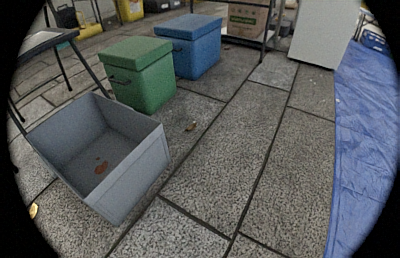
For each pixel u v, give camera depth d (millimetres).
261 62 1354
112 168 675
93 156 715
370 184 604
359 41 1988
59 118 610
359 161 688
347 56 1552
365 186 601
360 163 680
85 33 1926
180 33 981
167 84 948
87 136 750
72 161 693
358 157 703
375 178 621
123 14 2372
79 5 2328
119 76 810
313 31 1183
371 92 1092
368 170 652
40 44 507
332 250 454
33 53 476
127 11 2324
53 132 603
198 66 1128
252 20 1423
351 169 662
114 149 745
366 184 607
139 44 830
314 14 1113
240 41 1575
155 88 865
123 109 634
